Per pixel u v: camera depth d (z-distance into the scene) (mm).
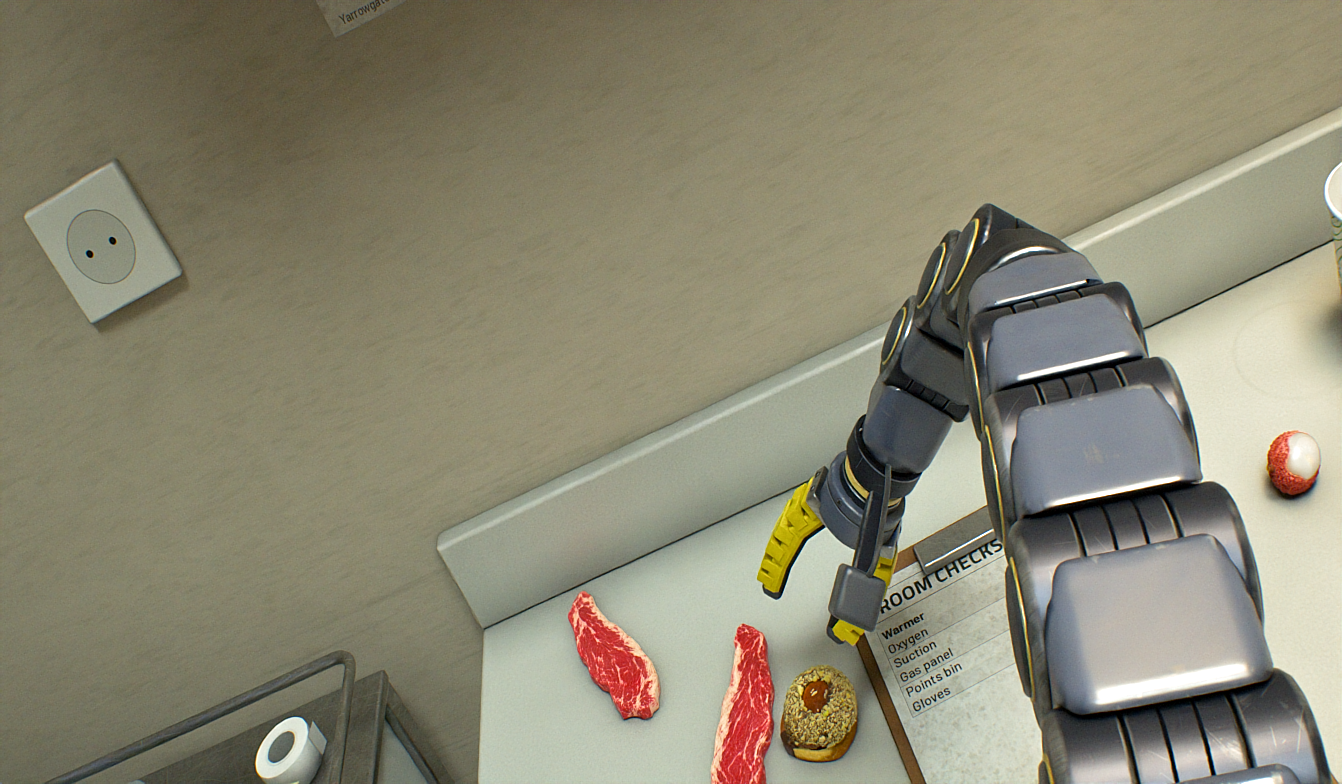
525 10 774
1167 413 337
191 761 1036
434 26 773
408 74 787
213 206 820
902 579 859
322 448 931
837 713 775
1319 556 733
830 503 682
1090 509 323
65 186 801
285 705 1068
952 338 552
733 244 876
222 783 999
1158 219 878
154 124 787
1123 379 355
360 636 1035
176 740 1078
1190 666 277
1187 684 274
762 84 815
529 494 965
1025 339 390
